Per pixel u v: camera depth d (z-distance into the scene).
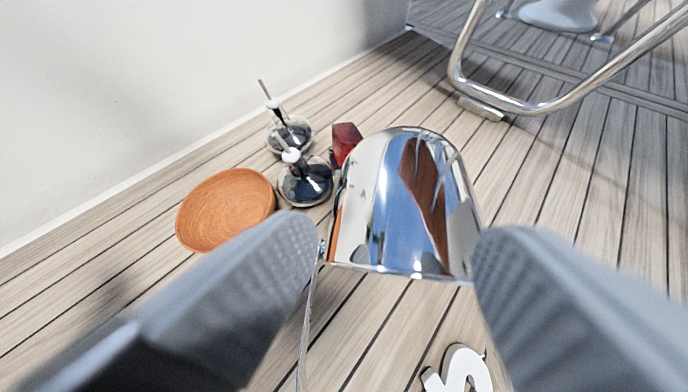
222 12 0.236
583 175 0.264
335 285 0.192
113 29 0.184
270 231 0.051
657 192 0.248
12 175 0.194
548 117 0.331
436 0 0.684
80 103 0.197
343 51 0.433
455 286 0.191
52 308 0.183
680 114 0.333
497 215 0.233
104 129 0.223
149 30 0.202
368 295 0.187
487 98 0.313
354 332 0.172
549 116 0.333
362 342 0.168
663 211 0.234
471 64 0.433
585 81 0.226
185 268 0.202
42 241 0.218
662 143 0.296
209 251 0.162
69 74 0.182
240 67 0.291
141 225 0.228
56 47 0.168
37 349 0.167
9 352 0.166
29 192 0.209
